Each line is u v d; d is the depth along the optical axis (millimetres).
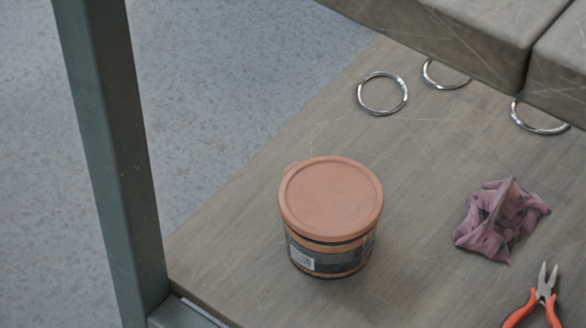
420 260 1104
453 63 526
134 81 879
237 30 1694
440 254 1109
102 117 874
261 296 1075
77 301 1360
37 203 1465
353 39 1680
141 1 1740
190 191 1478
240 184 1171
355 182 1070
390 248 1114
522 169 1185
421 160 1194
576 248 1114
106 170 929
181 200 1468
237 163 1512
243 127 1557
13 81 1620
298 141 1213
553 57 487
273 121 1565
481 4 509
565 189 1166
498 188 1154
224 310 1065
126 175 933
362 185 1068
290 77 1625
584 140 1213
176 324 1076
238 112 1577
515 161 1192
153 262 1043
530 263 1102
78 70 851
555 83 495
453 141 1212
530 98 510
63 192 1478
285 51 1662
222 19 1711
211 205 1152
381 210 1049
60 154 1523
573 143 1210
